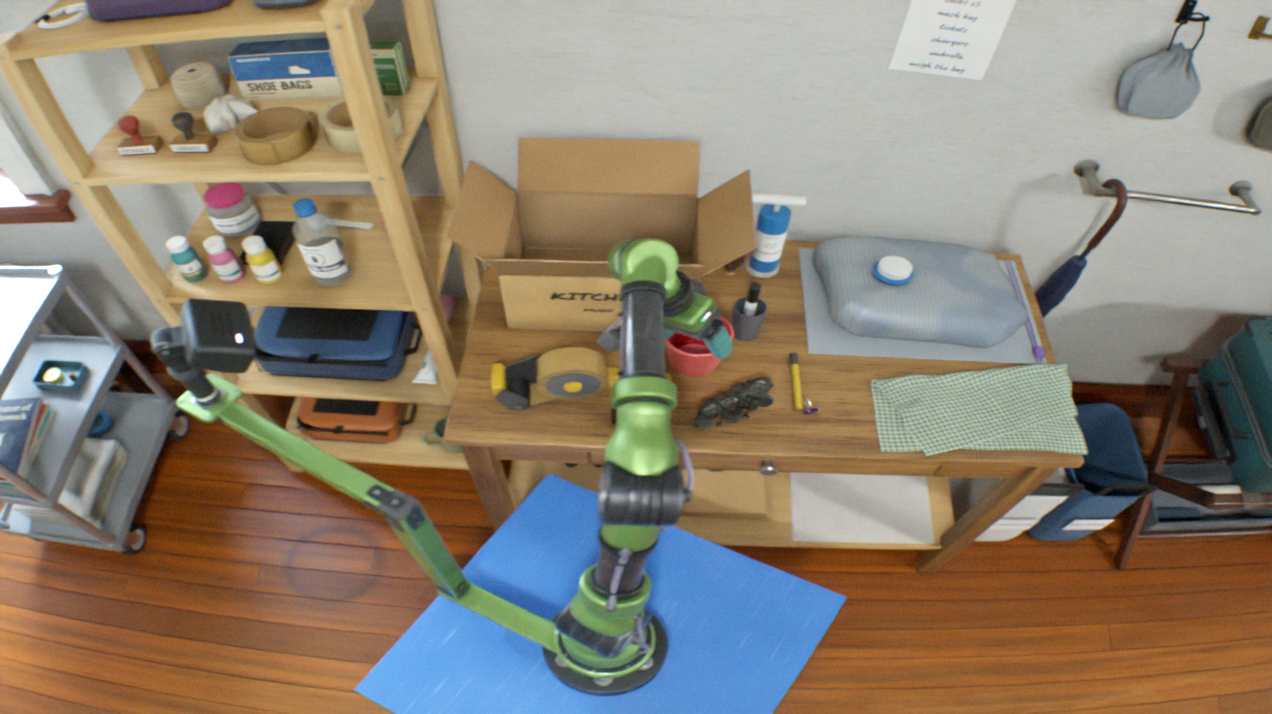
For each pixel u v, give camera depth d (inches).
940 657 69.48
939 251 58.09
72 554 74.76
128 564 74.45
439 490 80.84
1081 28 44.51
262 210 60.47
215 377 38.21
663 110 54.03
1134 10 42.56
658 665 44.91
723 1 45.84
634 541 32.85
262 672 68.11
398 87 47.39
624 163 56.27
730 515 71.22
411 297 53.24
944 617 72.02
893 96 51.38
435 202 60.74
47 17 36.54
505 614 45.24
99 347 70.60
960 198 59.41
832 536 70.39
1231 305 67.93
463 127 56.24
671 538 51.99
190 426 85.25
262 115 44.27
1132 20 43.27
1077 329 73.31
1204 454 82.87
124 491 73.51
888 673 68.68
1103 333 73.57
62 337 70.40
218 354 32.64
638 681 44.29
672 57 49.96
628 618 37.54
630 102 53.55
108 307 79.11
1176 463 78.31
